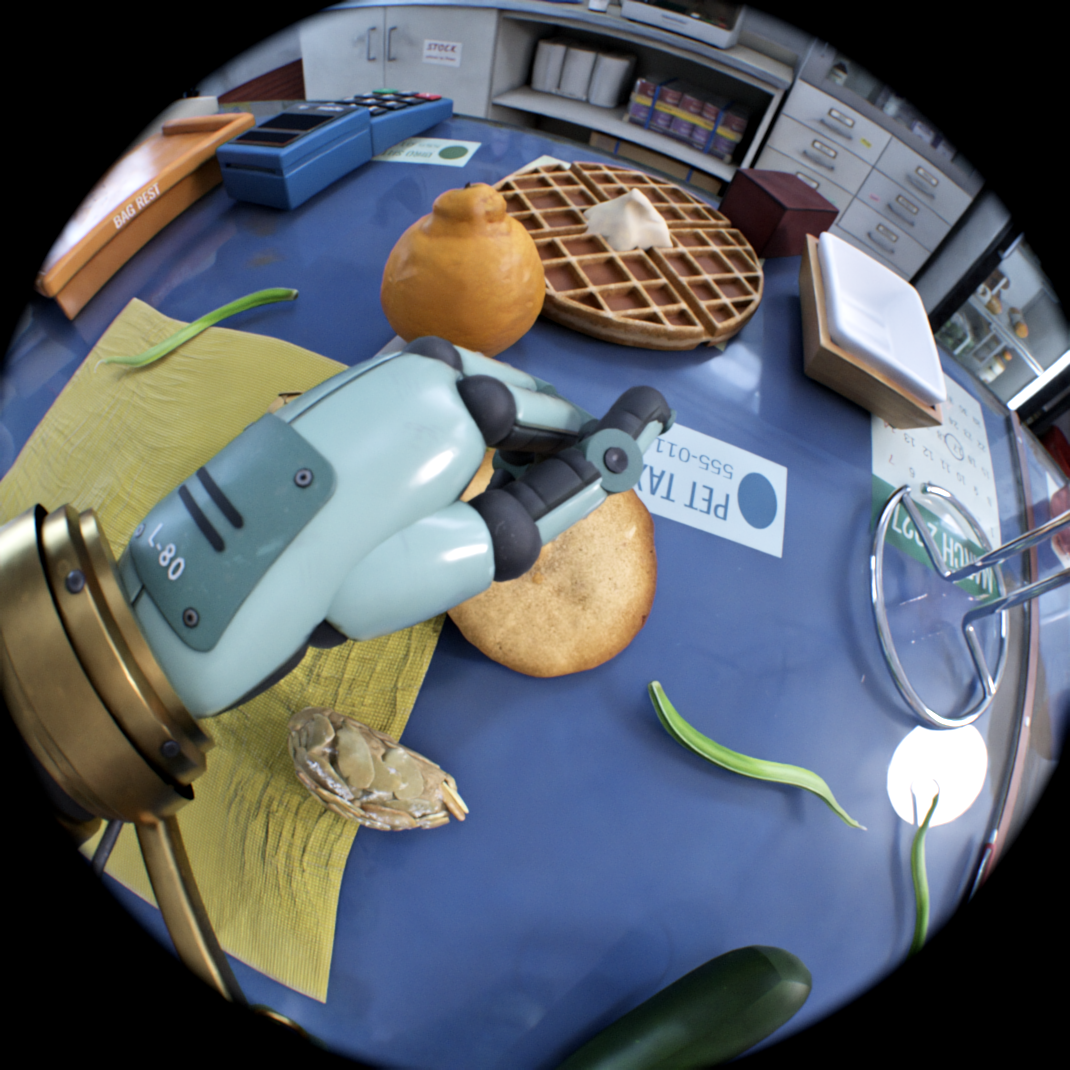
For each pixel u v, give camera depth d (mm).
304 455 77
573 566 178
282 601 74
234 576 70
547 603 171
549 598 172
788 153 1058
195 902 54
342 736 129
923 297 1155
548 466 105
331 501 77
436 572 87
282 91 1310
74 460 174
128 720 51
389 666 169
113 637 52
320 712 134
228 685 72
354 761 126
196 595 68
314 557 76
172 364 201
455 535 89
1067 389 1219
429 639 174
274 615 74
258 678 76
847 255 251
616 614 176
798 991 93
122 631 54
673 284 248
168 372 199
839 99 799
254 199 248
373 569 82
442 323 180
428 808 130
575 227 248
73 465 173
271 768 148
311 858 138
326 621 84
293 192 239
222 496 73
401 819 126
